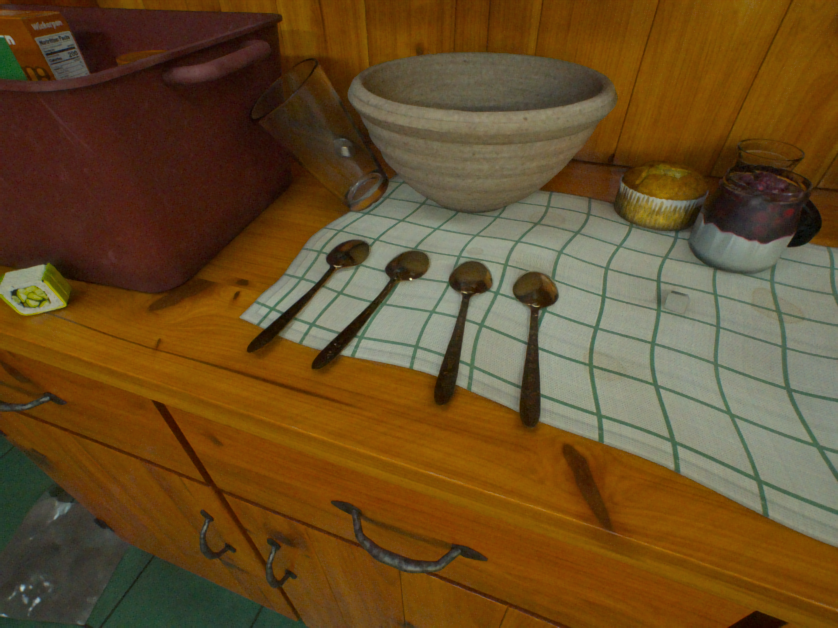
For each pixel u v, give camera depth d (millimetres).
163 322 388
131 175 339
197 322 387
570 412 307
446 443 293
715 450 283
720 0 475
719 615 291
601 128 591
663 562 248
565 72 510
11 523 1153
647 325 372
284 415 312
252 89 456
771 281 413
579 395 318
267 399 323
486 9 552
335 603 661
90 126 304
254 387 332
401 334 369
